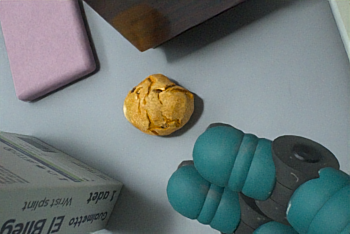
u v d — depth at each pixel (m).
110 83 0.311
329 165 0.062
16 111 0.339
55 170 0.245
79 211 0.244
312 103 0.255
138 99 0.263
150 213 0.280
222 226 0.075
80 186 0.234
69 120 0.318
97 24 0.325
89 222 0.263
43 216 0.210
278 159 0.061
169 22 0.241
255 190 0.064
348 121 0.246
